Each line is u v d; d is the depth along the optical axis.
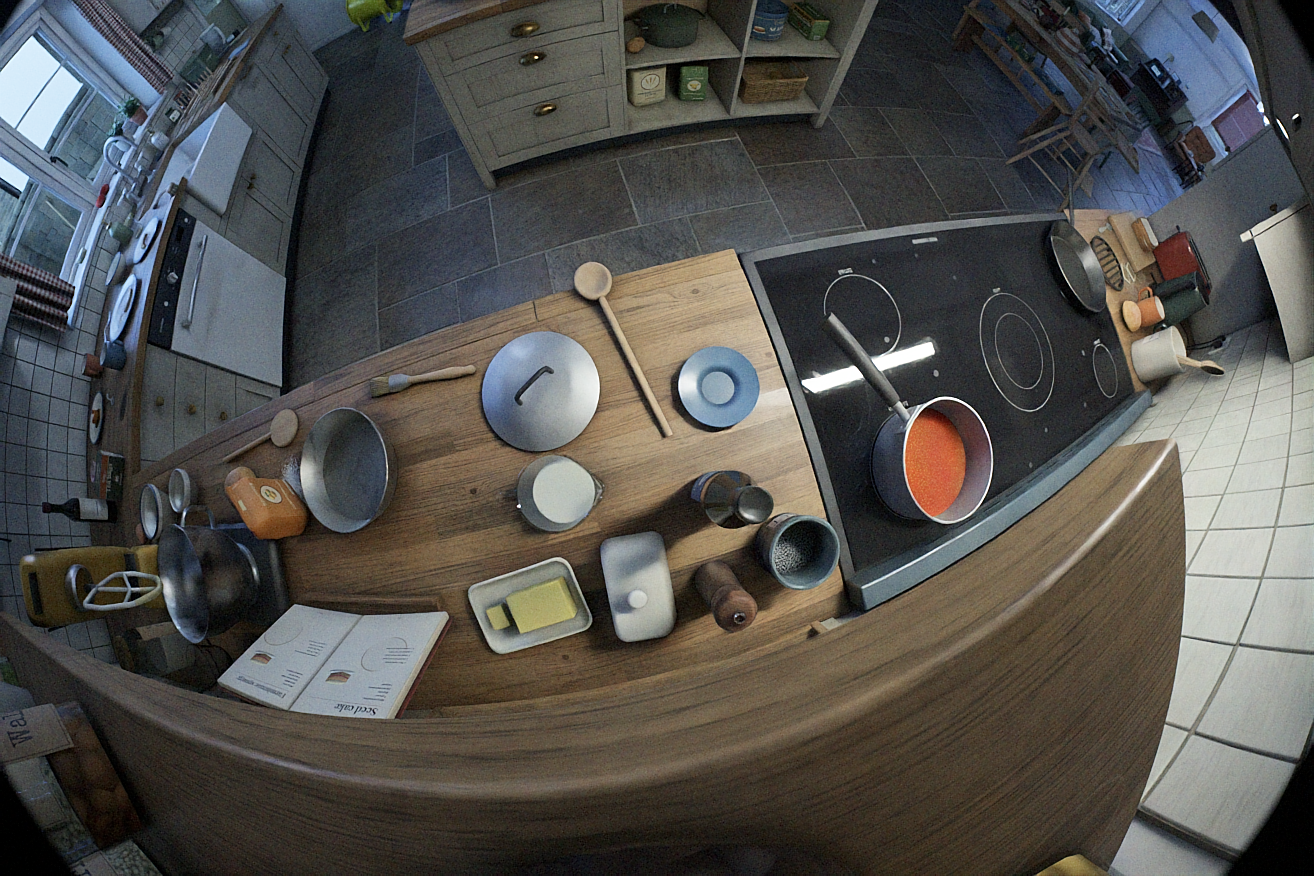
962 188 1.771
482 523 0.568
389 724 0.065
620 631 0.484
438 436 0.592
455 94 1.140
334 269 1.650
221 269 1.063
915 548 0.547
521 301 1.604
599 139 1.619
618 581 0.497
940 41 2.137
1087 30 1.959
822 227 1.682
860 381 0.606
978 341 0.622
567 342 0.607
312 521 0.561
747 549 0.564
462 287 1.618
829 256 0.647
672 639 0.539
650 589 0.495
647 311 0.630
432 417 0.597
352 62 2.036
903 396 0.602
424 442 0.590
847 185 1.735
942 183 1.769
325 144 1.840
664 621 0.487
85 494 0.514
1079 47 1.140
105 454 0.489
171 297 0.791
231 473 0.524
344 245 1.677
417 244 1.664
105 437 0.572
